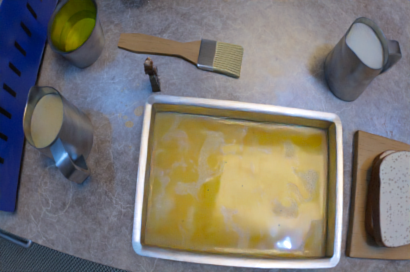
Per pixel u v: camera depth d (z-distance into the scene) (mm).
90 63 421
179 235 367
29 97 322
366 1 452
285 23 438
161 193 377
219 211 373
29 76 383
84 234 380
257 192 377
